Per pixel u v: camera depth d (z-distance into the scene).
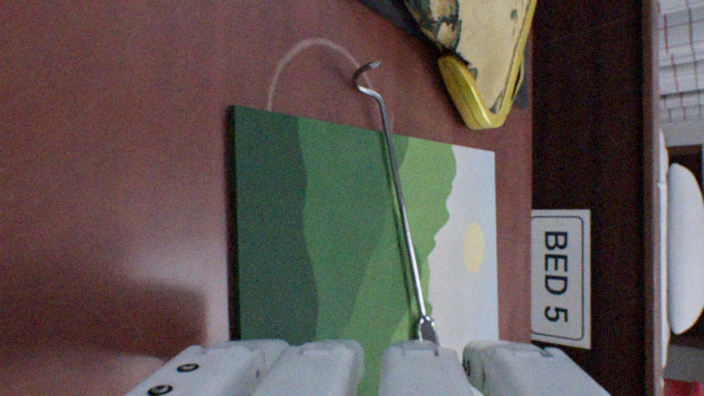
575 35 0.399
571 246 0.390
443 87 0.245
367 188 0.185
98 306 0.107
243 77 0.140
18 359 0.094
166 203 0.120
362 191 0.182
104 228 0.108
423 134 0.227
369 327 0.185
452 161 0.245
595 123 0.385
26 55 0.096
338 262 0.170
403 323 0.205
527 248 0.351
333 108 0.174
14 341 0.094
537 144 0.414
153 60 0.118
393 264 0.199
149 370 0.116
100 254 0.107
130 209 0.113
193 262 0.126
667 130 2.239
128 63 0.113
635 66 0.369
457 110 0.258
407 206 0.209
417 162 0.216
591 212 0.383
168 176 0.121
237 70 0.139
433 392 0.067
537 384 0.069
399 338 0.202
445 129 0.246
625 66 0.373
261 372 0.094
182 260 0.124
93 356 0.106
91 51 0.106
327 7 0.172
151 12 0.118
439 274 0.232
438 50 0.235
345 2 0.180
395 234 0.201
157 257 0.118
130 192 0.113
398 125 0.209
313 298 0.159
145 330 0.115
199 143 0.128
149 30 0.117
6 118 0.093
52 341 0.099
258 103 0.145
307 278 0.157
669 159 2.130
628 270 0.364
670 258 1.741
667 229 1.758
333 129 0.169
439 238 0.233
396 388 0.068
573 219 0.390
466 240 0.258
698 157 2.062
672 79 1.634
